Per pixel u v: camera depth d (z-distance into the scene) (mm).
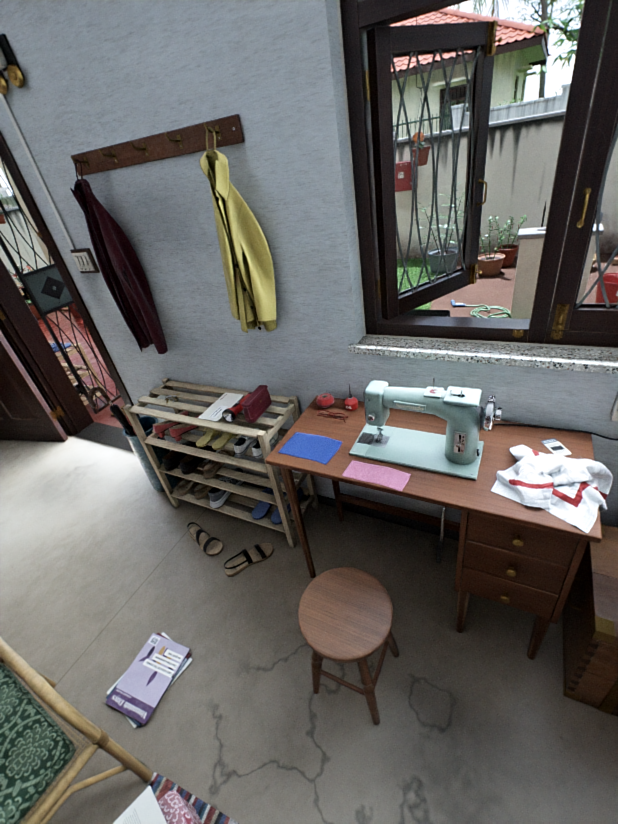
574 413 1294
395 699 1397
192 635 1700
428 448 1309
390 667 1482
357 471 1288
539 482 1084
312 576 1828
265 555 1951
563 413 1311
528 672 1402
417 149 1304
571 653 1312
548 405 1318
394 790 1205
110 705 1509
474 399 1114
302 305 1529
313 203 1288
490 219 4713
